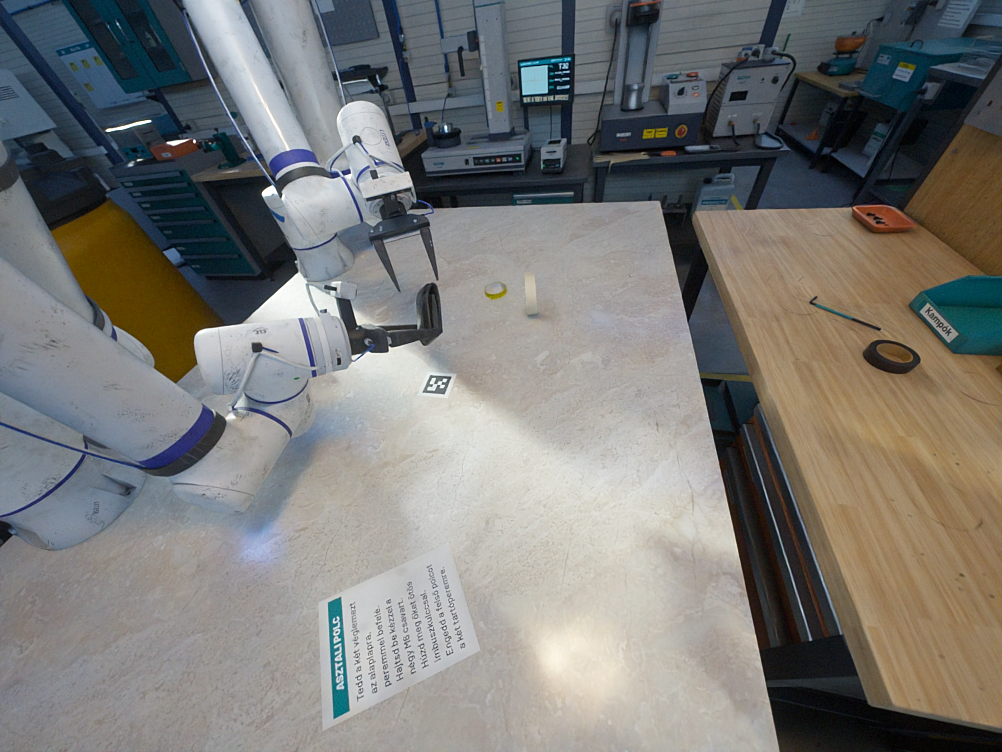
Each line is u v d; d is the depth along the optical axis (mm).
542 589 486
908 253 824
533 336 861
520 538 537
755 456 705
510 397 735
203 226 2761
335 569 538
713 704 386
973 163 782
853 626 389
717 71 2010
